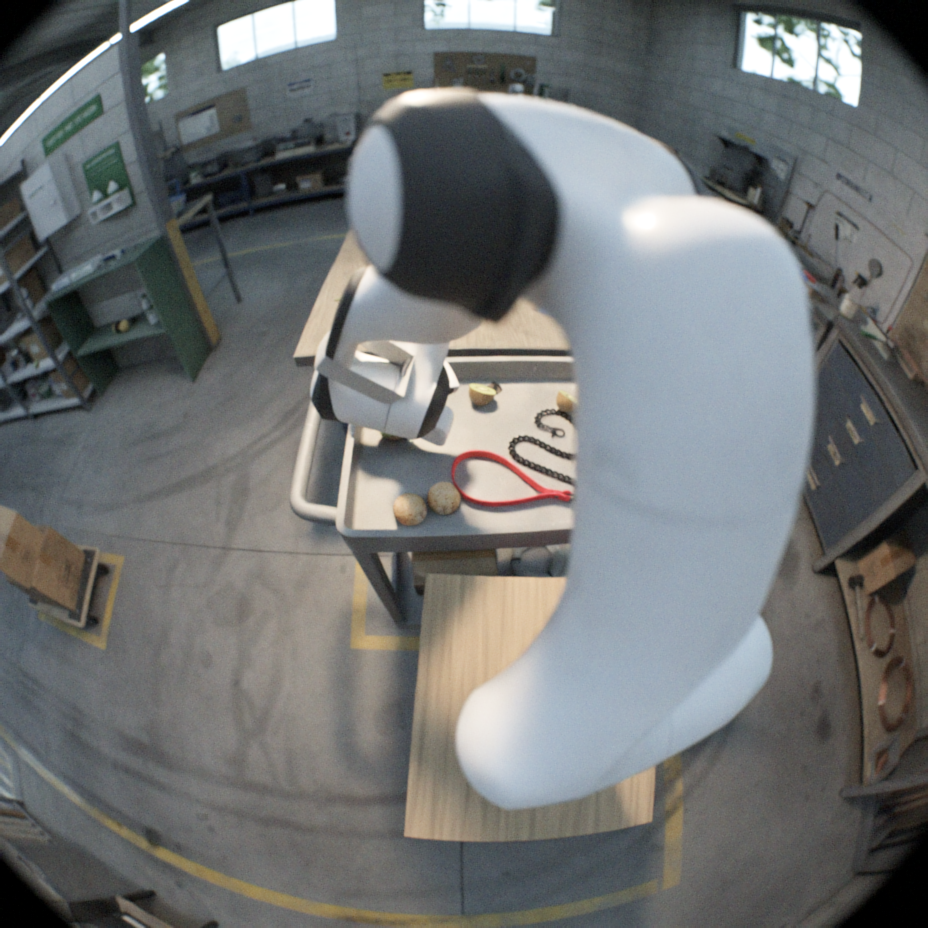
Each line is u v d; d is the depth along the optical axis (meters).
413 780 0.439
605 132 0.127
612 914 0.585
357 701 1.159
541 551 1.347
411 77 3.131
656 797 0.892
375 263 0.159
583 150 0.118
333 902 0.653
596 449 0.141
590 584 0.161
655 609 0.134
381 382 0.496
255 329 2.371
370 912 0.641
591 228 0.118
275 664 1.216
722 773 0.894
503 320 0.150
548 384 0.911
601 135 0.125
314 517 0.662
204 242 3.570
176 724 1.010
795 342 0.089
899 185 0.639
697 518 0.114
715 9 1.140
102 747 0.843
